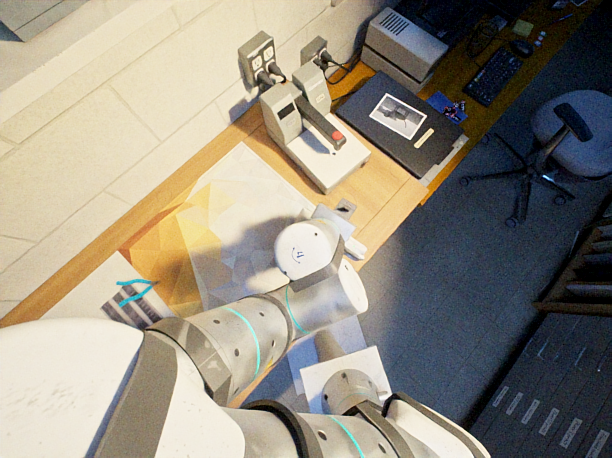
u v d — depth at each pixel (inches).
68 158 21.47
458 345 59.42
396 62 38.62
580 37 82.51
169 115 25.89
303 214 23.98
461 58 43.43
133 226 29.90
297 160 30.13
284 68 34.10
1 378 3.27
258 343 11.31
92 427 3.52
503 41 44.35
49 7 8.95
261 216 30.16
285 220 30.05
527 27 44.63
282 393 56.96
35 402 3.32
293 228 15.21
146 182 29.74
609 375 39.28
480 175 70.28
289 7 27.83
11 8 8.35
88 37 9.25
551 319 55.15
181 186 31.16
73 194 24.01
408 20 37.07
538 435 40.99
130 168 26.76
